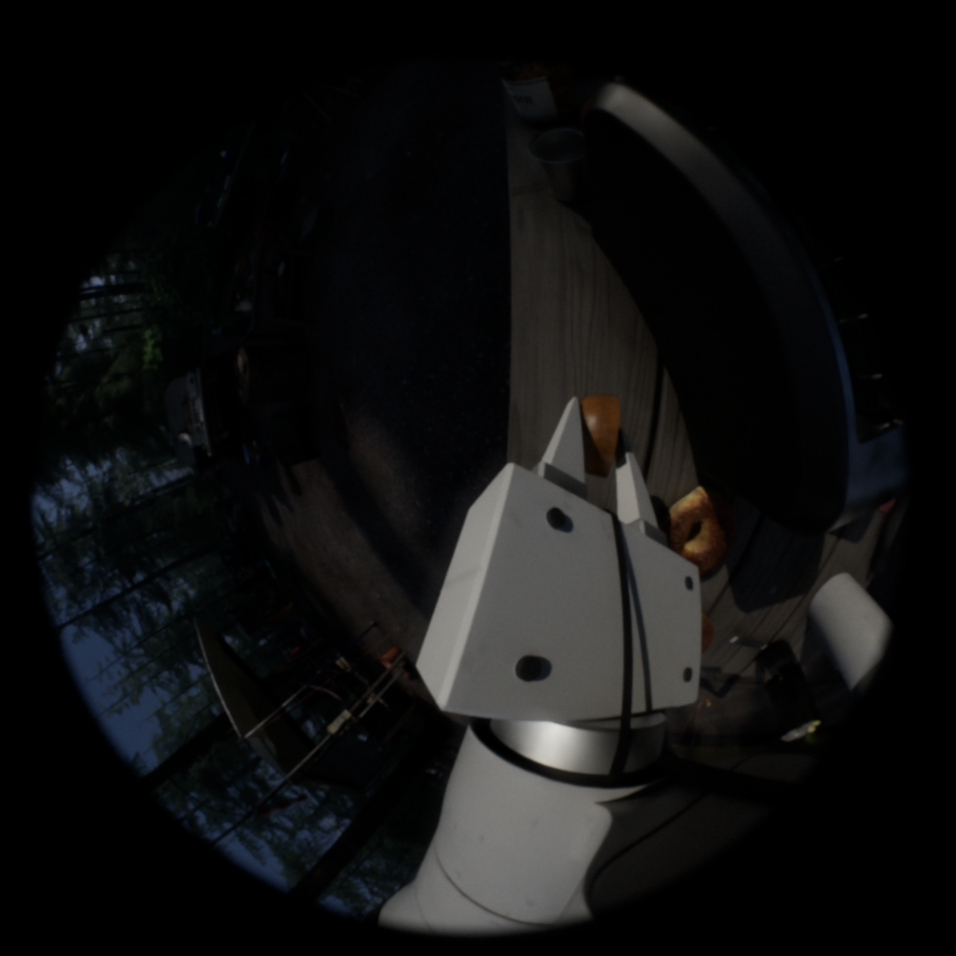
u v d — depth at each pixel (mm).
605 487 242
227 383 2531
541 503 67
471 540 73
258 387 1258
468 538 78
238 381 1298
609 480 237
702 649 199
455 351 1007
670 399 179
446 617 60
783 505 58
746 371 62
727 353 70
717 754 712
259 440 2673
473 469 1185
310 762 1987
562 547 63
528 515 63
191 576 20633
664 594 69
